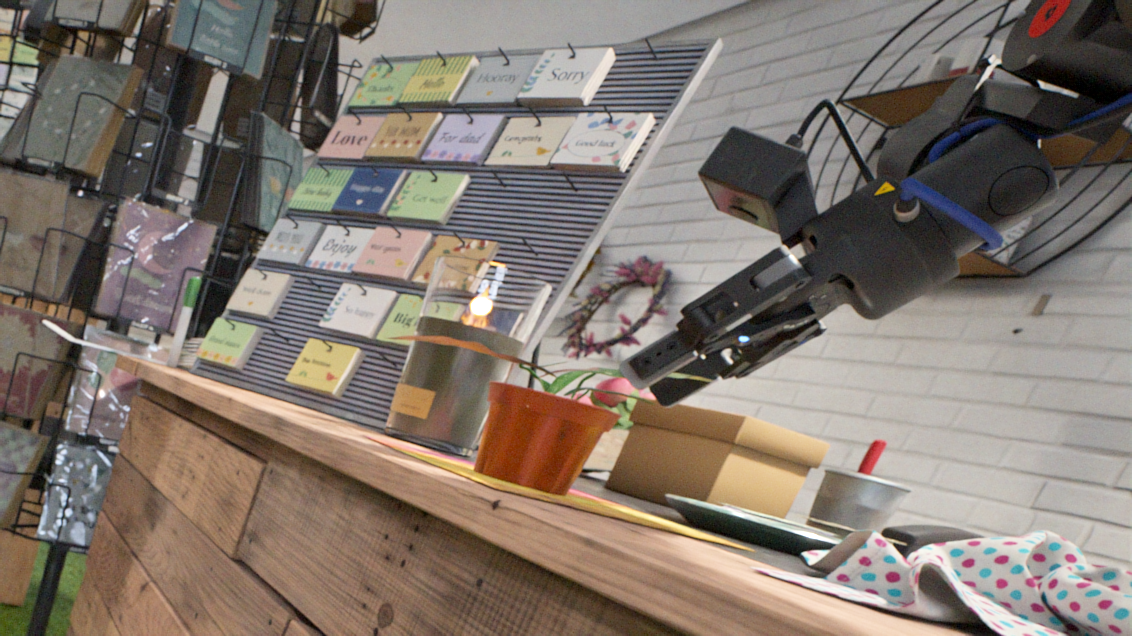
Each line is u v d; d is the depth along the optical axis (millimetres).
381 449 588
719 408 2372
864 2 2204
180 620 928
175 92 1447
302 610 668
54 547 1682
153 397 1229
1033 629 394
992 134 481
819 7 2327
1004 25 1871
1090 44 438
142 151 1631
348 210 1095
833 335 2115
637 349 2690
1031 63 453
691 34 2734
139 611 1063
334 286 1094
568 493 632
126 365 1245
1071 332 1672
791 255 492
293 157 1435
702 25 2701
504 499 430
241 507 817
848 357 2066
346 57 3796
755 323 540
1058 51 443
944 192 488
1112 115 447
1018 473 1708
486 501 429
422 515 541
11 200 1326
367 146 1117
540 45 3188
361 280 1072
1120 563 1541
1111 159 1550
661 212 2711
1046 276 1725
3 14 2249
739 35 2557
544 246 933
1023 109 465
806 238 527
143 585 1068
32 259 1339
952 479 1812
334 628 616
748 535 640
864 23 2193
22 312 1343
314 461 699
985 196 482
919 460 1878
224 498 864
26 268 1348
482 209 994
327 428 683
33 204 1312
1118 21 421
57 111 1309
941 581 510
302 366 1065
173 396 1135
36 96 1285
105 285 1329
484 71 1035
